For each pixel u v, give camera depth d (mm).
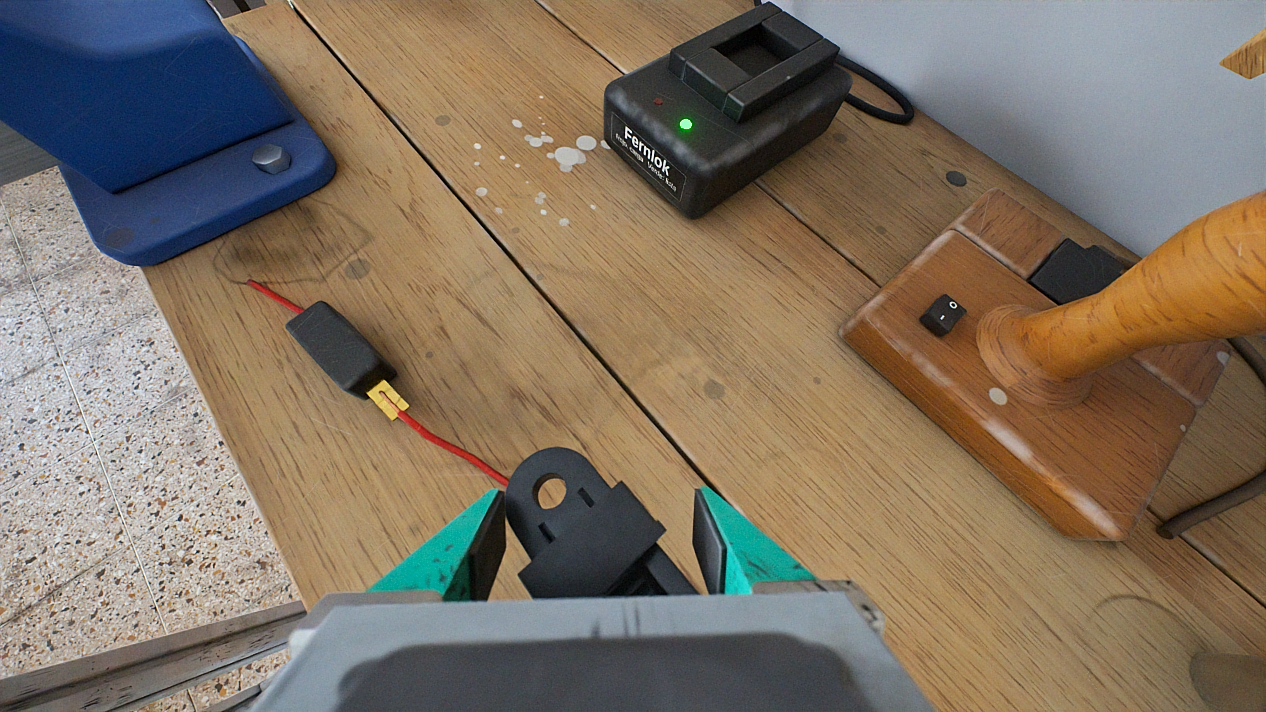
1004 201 254
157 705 832
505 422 211
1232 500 212
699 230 268
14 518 947
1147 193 267
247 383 211
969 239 244
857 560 195
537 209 267
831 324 246
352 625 63
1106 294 170
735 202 280
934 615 188
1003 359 204
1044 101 279
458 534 112
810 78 257
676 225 269
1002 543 202
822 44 254
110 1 211
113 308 1164
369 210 259
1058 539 204
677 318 241
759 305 248
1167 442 196
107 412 1052
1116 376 209
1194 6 216
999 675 180
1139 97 247
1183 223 263
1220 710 176
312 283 236
